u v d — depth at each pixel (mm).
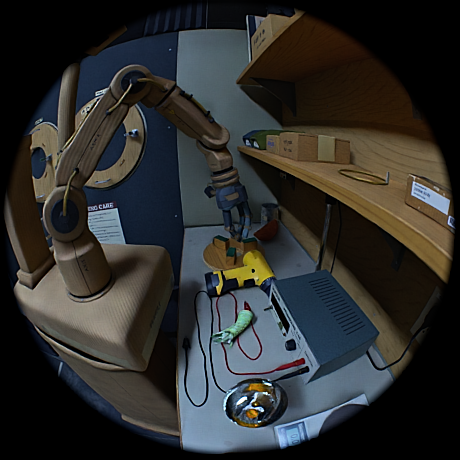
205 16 551
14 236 240
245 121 828
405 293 277
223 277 565
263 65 474
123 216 921
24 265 270
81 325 242
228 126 829
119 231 948
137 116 731
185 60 668
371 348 337
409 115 213
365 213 178
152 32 557
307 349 303
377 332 288
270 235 810
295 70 485
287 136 426
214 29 604
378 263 376
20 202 251
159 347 438
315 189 661
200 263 720
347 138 443
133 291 328
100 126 245
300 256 740
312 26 193
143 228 961
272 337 431
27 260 273
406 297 272
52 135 653
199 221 988
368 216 174
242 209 509
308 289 442
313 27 196
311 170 303
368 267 413
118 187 862
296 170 335
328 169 326
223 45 653
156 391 358
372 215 167
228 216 466
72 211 243
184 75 702
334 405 232
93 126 237
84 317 250
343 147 404
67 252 256
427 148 195
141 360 274
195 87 735
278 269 676
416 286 247
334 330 324
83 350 276
